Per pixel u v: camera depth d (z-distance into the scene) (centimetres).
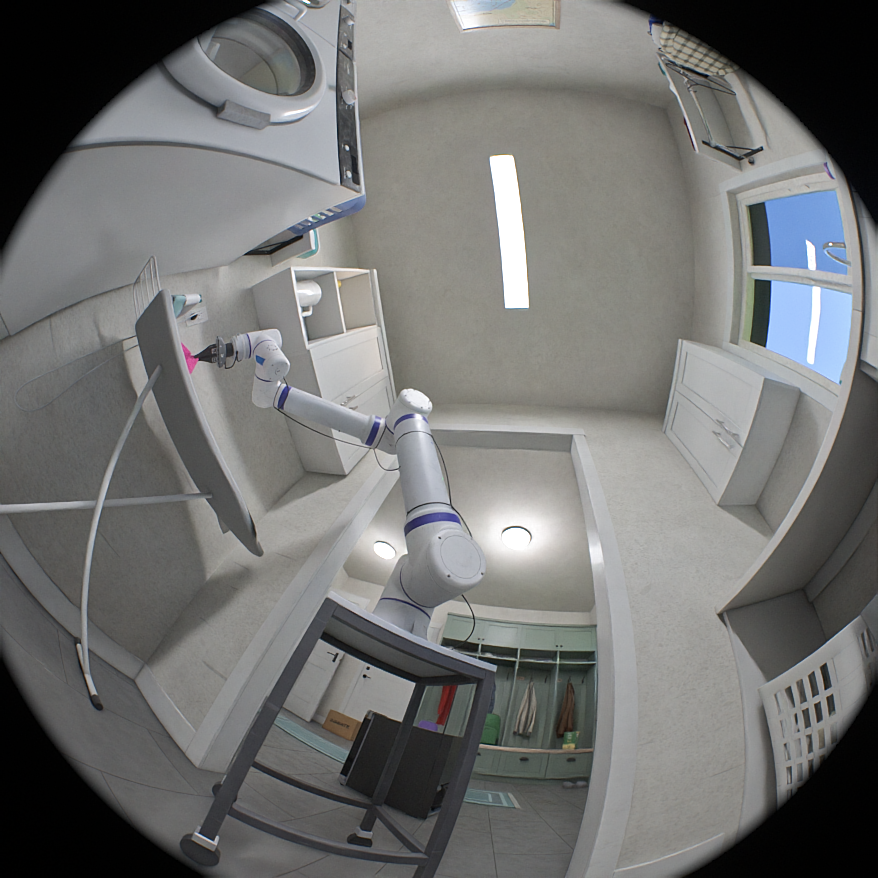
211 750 25.9
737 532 73.3
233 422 102.4
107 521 42.9
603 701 47.0
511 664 287.8
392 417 100.8
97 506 30.8
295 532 111.2
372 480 139.2
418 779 64.4
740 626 41.3
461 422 192.6
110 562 41.1
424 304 187.1
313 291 112.0
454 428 181.3
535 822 42.9
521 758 158.3
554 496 248.7
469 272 166.7
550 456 228.0
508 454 237.9
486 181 124.9
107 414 43.6
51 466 21.4
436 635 350.5
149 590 55.0
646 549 82.5
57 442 23.9
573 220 126.7
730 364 76.9
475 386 213.0
